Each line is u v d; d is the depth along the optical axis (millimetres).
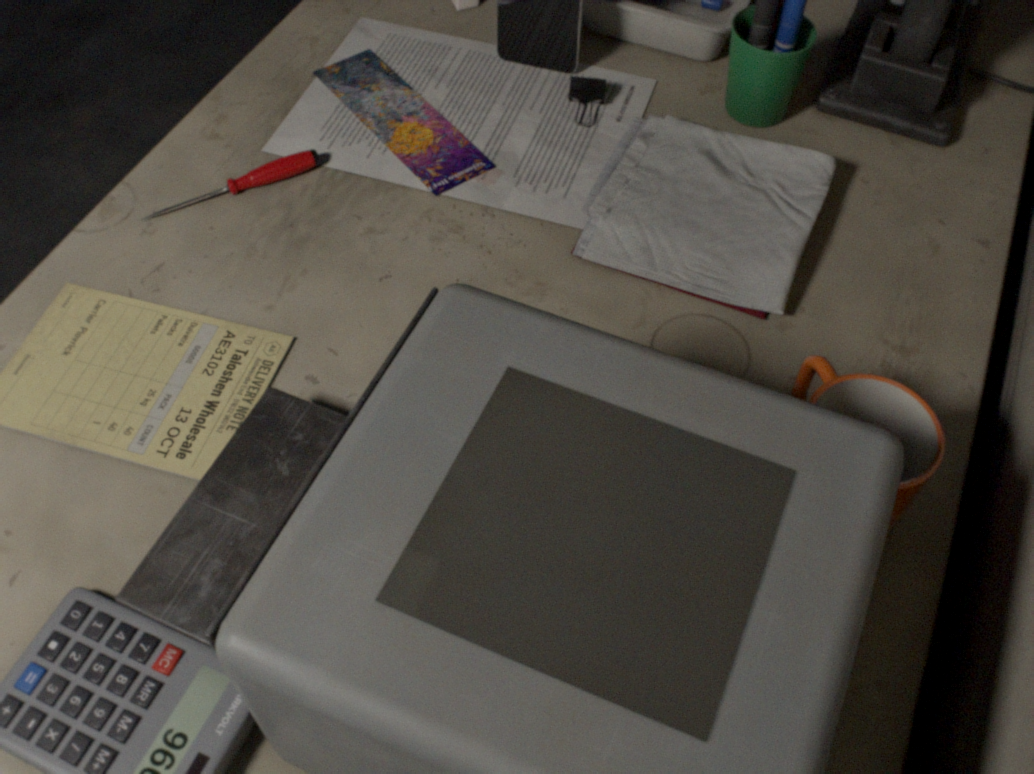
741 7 912
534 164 850
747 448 483
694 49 928
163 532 600
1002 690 508
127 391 701
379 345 733
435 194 825
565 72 922
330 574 440
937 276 785
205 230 800
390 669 415
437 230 804
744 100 865
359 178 839
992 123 900
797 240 774
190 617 568
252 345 727
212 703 556
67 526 641
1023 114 910
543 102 900
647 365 512
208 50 2418
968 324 756
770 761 395
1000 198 841
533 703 408
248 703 464
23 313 746
